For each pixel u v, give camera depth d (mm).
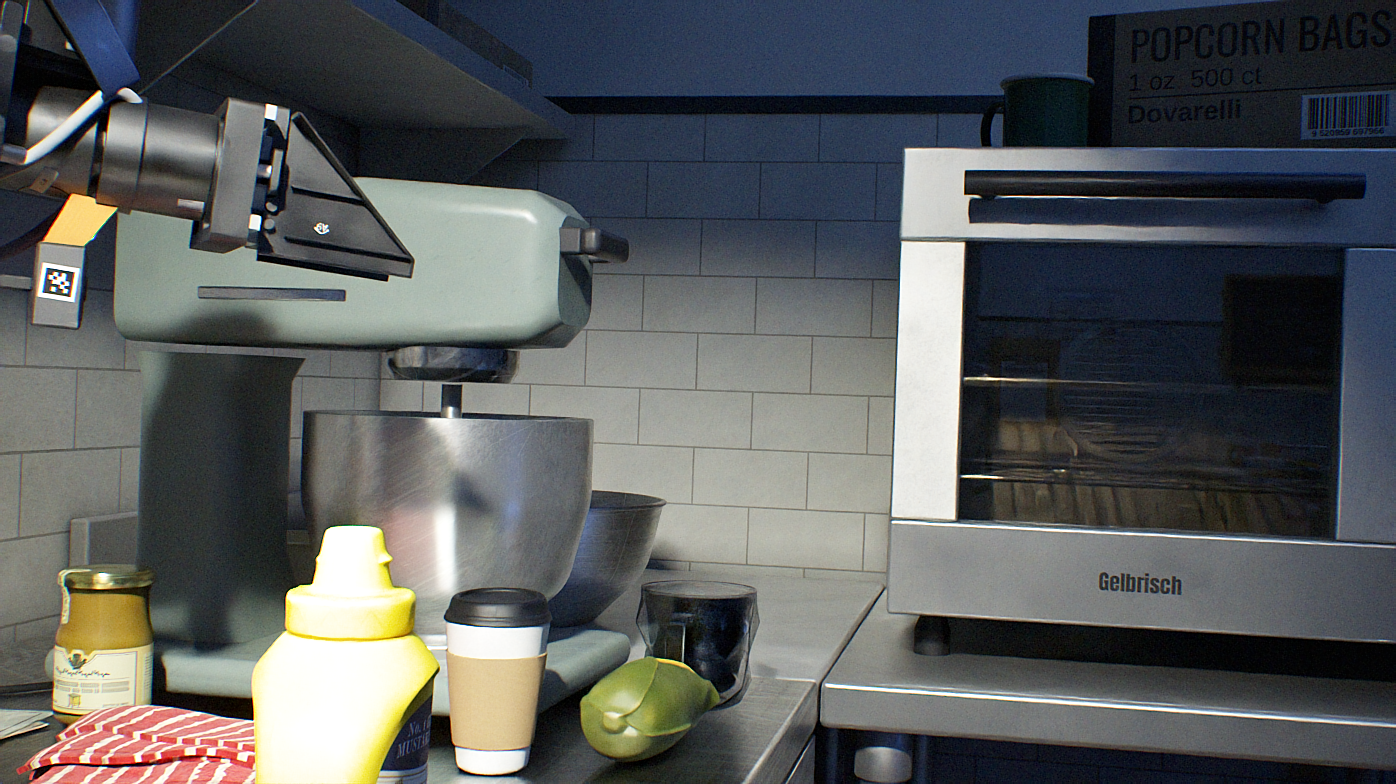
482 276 1078
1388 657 1489
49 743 964
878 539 1957
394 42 1477
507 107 1804
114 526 1437
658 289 2015
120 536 1447
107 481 1461
